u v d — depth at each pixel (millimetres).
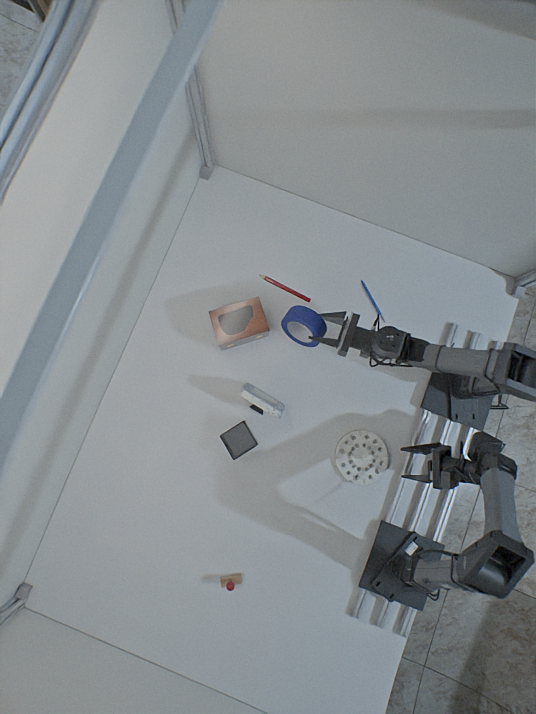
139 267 1196
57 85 582
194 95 1051
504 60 703
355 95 898
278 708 1195
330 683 1204
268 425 1296
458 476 1052
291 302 1346
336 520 1263
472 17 661
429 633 1922
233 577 1222
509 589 848
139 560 1244
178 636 1218
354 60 813
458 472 1052
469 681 1900
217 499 1268
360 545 1254
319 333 1153
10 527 1023
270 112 1055
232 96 1051
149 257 1240
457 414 1270
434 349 1021
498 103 781
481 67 728
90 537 1251
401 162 1048
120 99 796
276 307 1344
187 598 1232
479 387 1091
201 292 1349
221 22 844
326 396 1309
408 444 1292
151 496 1268
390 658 1214
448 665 1906
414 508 1268
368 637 1221
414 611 1212
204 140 1232
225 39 883
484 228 1174
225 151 1307
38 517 1168
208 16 557
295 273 1359
